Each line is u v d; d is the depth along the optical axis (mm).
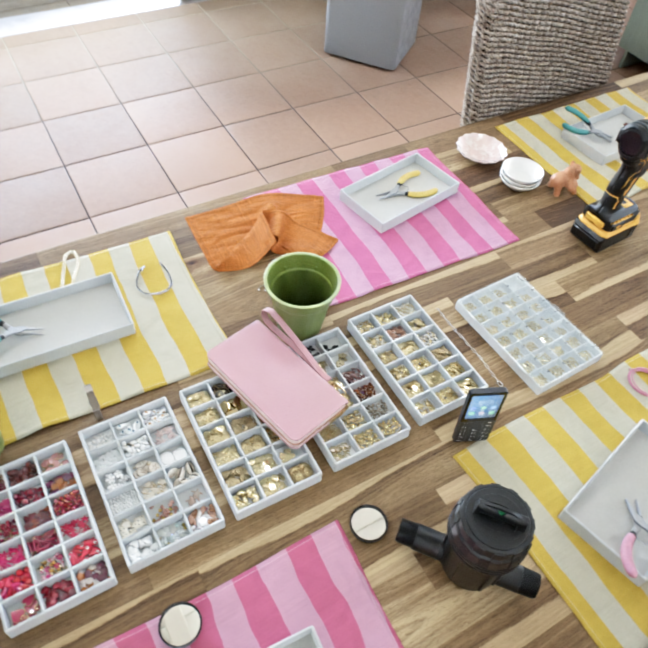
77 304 1060
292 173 2533
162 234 1184
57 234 2232
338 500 874
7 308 1032
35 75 2878
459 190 1323
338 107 2859
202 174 2494
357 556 826
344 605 785
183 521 838
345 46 3078
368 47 3034
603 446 953
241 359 955
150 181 2447
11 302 1028
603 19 1556
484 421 902
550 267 1195
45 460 876
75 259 1130
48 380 967
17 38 3079
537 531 861
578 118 1532
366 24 2959
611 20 1564
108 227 2270
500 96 1534
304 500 871
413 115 2855
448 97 2972
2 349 994
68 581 777
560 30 1510
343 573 809
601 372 1043
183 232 1194
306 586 798
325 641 759
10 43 3045
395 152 1398
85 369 984
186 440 894
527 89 1573
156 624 757
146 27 3228
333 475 897
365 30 2981
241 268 1141
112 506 842
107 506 825
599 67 1641
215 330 1045
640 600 811
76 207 2327
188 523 819
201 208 1241
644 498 898
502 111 1564
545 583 819
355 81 3012
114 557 807
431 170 1345
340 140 2697
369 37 2997
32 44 3051
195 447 912
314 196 1279
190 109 2777
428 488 893
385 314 1078
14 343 1002
